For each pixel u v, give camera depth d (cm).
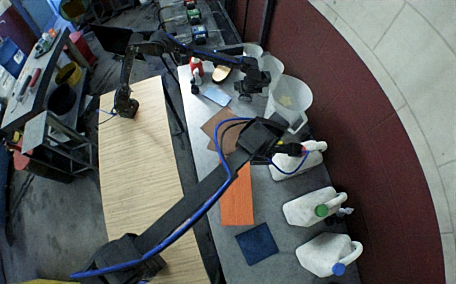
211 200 30.7
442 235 27.9
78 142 174.6
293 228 76.4
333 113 74.2
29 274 110.0
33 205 146.1
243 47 118.8
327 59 67.4
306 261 60.7
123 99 78.3
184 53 61.4
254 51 146.6
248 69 71.5
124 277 21.9
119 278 21.5
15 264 109.1
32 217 140.2
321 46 68.0
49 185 158.5
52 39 130.1
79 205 154.5
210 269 142.1
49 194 154.5
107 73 221.8
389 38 36.7
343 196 55.0
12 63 165.0
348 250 52.9
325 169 87.2
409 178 41.2
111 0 253.3
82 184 163.3
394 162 46.8
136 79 216.9
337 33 56.4
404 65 35.2
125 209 75.5
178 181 81.9
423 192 36.0
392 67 39.5
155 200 78.1
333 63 64.7
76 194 158.5
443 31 20.2
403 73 36.4
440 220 29.3
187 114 96.1
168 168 83.9
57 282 110.2
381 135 50.7
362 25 44.1
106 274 20.5
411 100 36.3
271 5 90.7
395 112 43.0
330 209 57.5
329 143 82.3
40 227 137.7
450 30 18.3
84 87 212.7
